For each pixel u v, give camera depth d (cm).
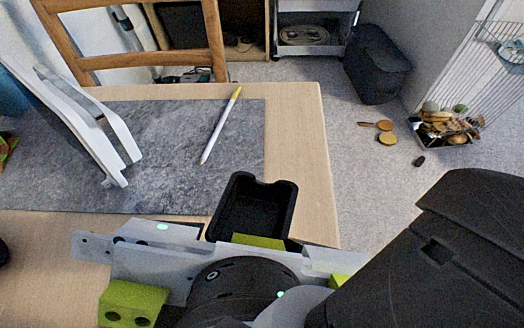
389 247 5.7
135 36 117.5
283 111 50.1
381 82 124.8
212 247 16.0
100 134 34.8
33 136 49.3
